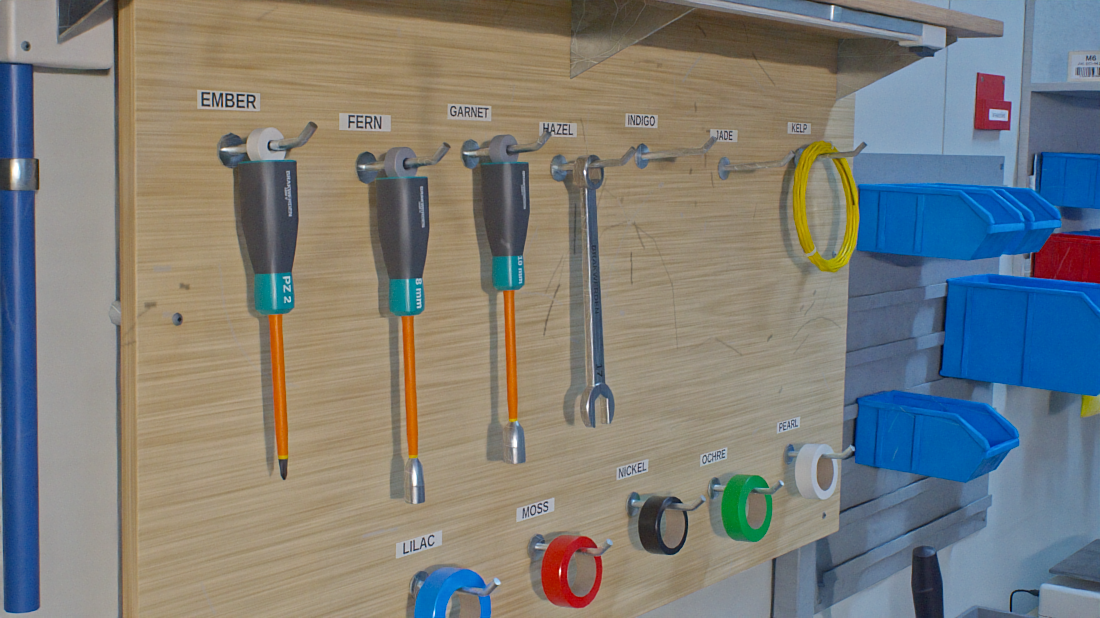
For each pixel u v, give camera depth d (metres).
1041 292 1.902
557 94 1.199
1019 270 2.210
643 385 1.333
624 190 1.286
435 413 1.108
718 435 1.446
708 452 1.433
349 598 1.049
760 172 1.474
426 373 1.097
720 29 1.393
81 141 0.910
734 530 1.401
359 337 1.038
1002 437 1.779
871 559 1.849
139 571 0.901
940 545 2.053
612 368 1.291
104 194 0.926
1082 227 2.421
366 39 1.021
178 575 0.925
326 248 1.006
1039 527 2.404
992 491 2.219
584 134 1.233
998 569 2.265
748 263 1.468
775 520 1.554
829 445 1.643
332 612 1.036
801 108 1.533
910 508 1.960
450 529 1.132
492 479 1.169
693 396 1.403
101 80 0.918
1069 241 2.183
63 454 0.916
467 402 1.137
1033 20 2.173
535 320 1.198
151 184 0.886
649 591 1.367
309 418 1.005
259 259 0.905
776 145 1.496
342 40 1.003
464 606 1.105
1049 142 2.264
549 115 1.193
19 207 0.854
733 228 1.440
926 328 1.958
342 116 1.007
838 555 1.795
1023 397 2.297
